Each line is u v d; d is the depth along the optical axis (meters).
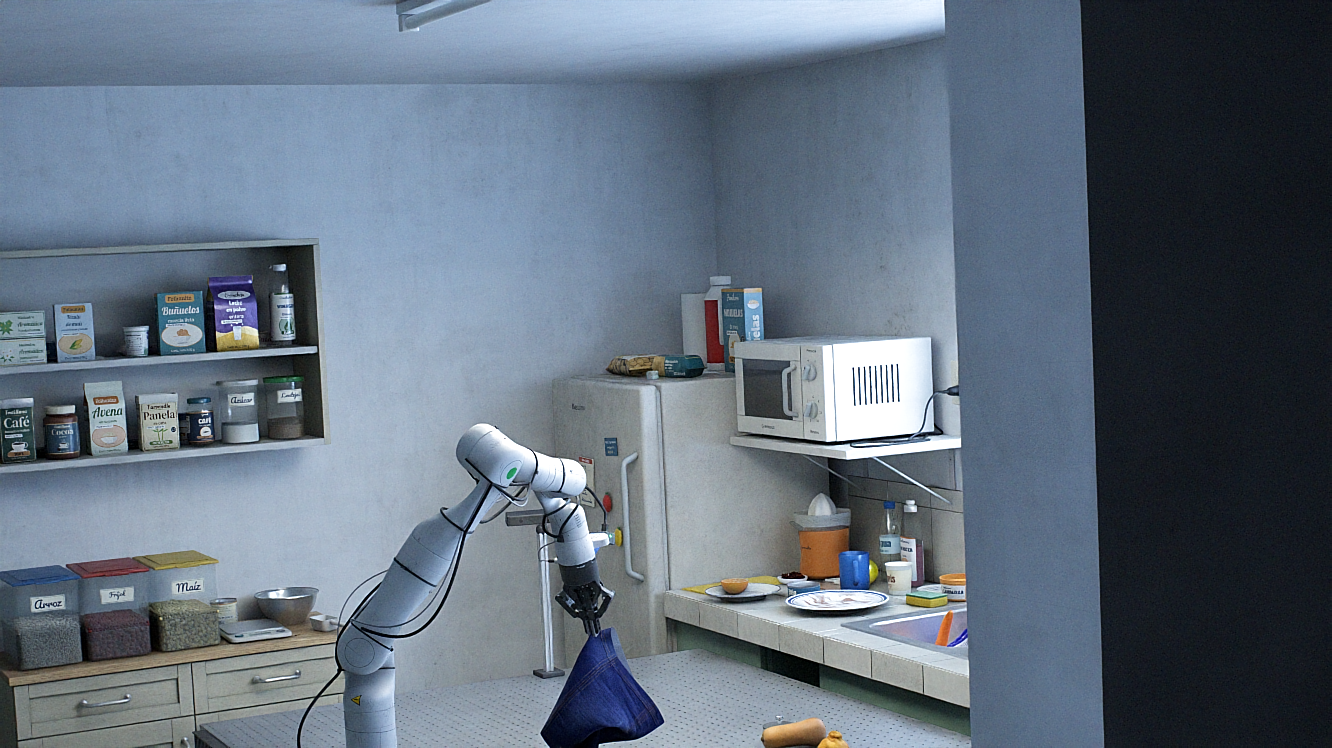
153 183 5.312
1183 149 1.064
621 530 5.421
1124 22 1.041
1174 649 1.074
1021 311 1.090
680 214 6.079
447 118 5.706
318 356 5.300
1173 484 1.069
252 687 5.123
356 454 5.615
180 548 5.385
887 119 5.270
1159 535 1.066
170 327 5.162
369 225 5.607
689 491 5.342
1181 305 1.067
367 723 3.536
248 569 5.478
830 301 5.586
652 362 5.652
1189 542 1.076
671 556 5.324
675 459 5.318
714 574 5.389
